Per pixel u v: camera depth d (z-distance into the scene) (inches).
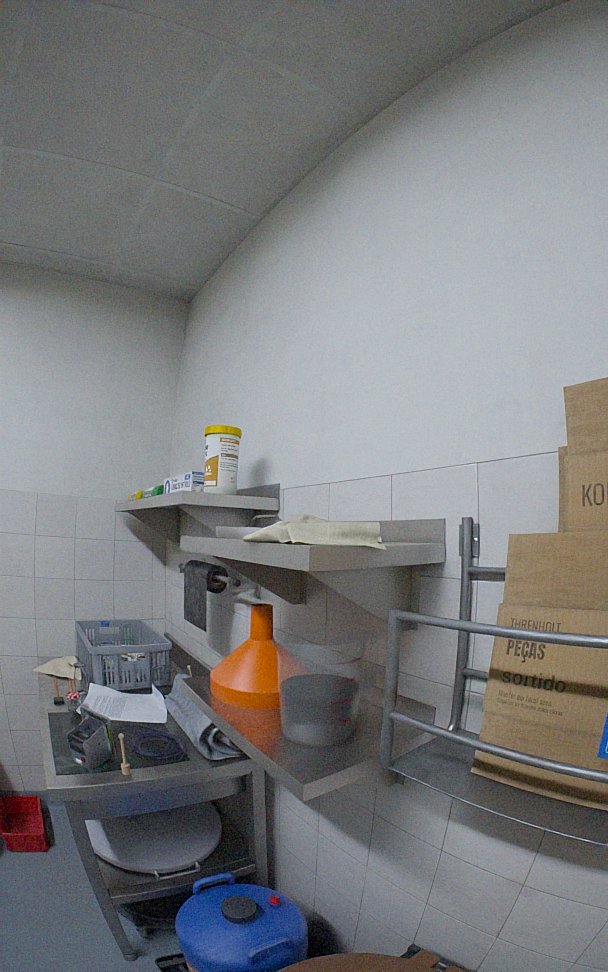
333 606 32.47
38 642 54.48
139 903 28.44
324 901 26.89
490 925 13.74
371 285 32.42
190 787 30.46
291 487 39.17
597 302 17.02
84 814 25.35
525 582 17.09
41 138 30.81
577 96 15.17
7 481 54.74
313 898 28.24
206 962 14.81
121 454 67.30
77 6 13.96
